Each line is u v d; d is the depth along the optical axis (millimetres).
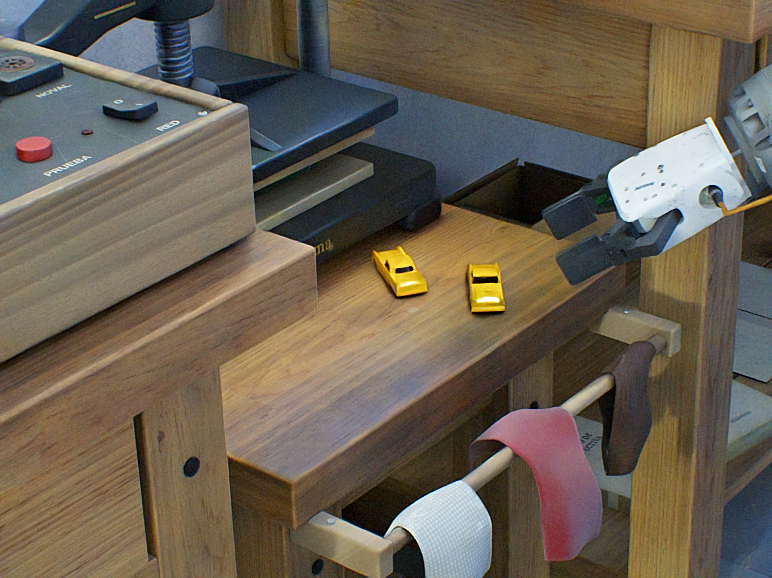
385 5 1774
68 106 1073
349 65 1836
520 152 2509
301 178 1611
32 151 995
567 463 1425
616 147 2722
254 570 1429
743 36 1458
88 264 986
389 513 2063
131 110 1043
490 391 1475
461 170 2404
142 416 1081
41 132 1037
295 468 1305
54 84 1107
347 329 1494
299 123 1555
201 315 1019
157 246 1026
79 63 1129
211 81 1655
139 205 1005
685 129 1576
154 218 1018
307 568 1423
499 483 1657
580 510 1423
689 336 1660
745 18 1450
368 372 1428
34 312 963
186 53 1534
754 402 2113
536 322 1504
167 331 1000
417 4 1747
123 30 1840
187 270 1062
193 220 1044
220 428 1141
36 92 1096
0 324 946
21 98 1087
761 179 1478
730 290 1674
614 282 1595
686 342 1665
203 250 1059
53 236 959
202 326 1022
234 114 1048
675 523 1759
